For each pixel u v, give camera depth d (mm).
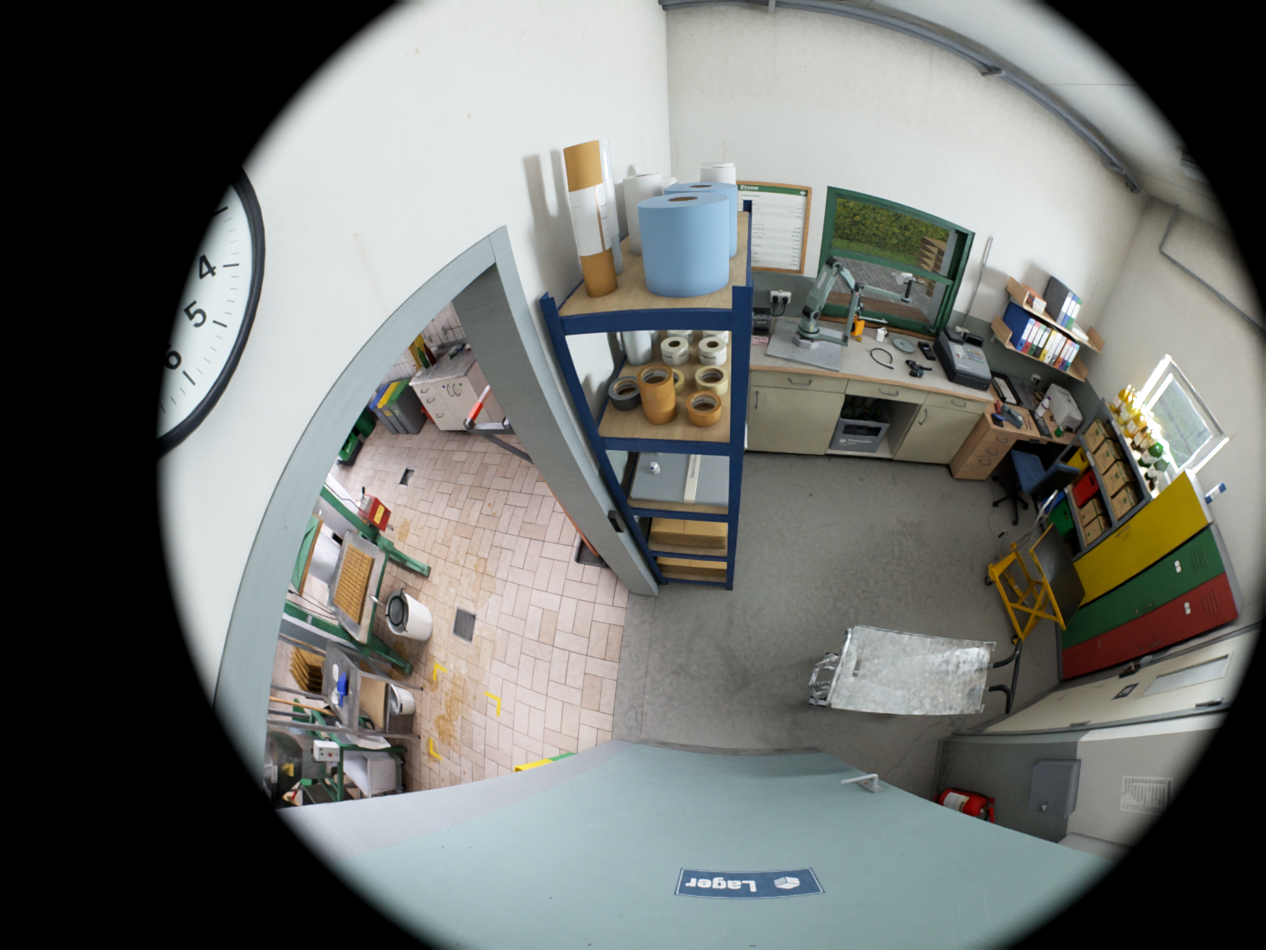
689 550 1716
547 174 491
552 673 1752
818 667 1557
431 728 1236
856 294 1663
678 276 643
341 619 1094
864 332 2215
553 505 2487
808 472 2651
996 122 621
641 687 1756
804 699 1701
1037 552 1484
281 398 96
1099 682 693
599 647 1895
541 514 2439
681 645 1930
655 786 734
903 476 2618
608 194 591
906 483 2579
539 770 662
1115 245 730
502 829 215
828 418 2297
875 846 271
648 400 957
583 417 927
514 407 770
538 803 384
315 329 126
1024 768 535
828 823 438
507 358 640
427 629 1699
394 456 2799
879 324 2260
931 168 1140
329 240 96
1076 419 1857
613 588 2136
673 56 735
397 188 156
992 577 1935
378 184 122
